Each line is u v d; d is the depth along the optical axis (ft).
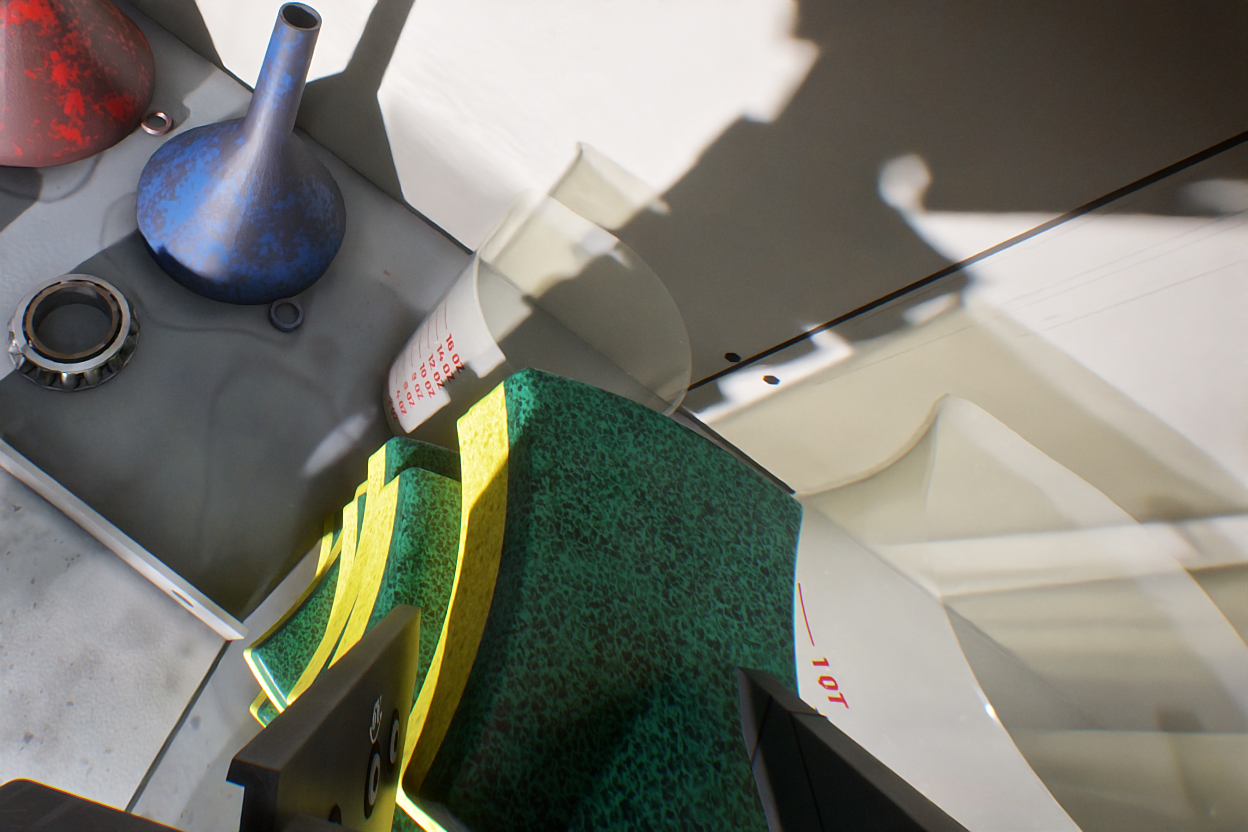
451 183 1.252
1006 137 0.727
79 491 0.884
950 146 0.762
